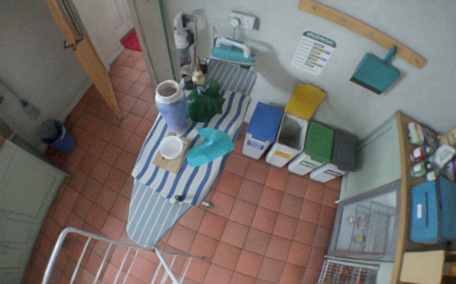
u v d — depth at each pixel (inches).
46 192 52.49
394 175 39.19
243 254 56.99
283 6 35.35
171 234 58.38
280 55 46.92
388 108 44.92
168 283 50.94
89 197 60.80
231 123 38.11
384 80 36.43
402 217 30.71
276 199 65.93
